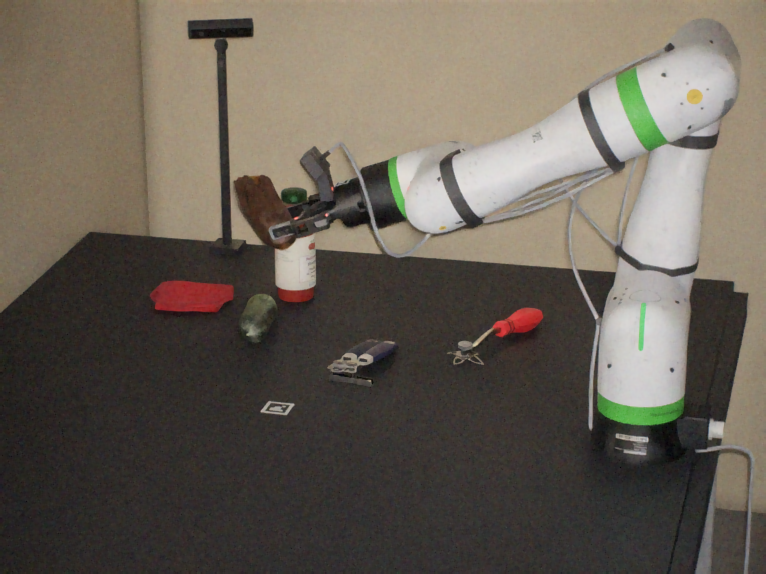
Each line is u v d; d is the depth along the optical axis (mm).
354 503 3144
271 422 3416
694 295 3947
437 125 4580
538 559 2980
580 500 3152
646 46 4404
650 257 3350
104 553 2998
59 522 3088
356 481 3213
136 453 3308
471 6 4467
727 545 4571
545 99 4499
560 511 3119
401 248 4703
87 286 3996
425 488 3191
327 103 4624
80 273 4062
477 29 4481
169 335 3766
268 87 4645
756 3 4316
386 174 3349
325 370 3616
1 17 3958
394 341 3738
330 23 4557
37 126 4166
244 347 3713
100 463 3274
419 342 3733
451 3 4475
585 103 3115
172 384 3561
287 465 3266
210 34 4018
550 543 3025
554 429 3389
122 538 3041
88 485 3202
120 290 3976
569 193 3184
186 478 3224
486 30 4477
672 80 3062
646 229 3345
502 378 3583
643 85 3080
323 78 4606
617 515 3106
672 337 3208
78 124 4371
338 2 4536
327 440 3351
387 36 4536
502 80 4507
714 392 3533
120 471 3247
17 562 2974
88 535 3050
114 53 4533
